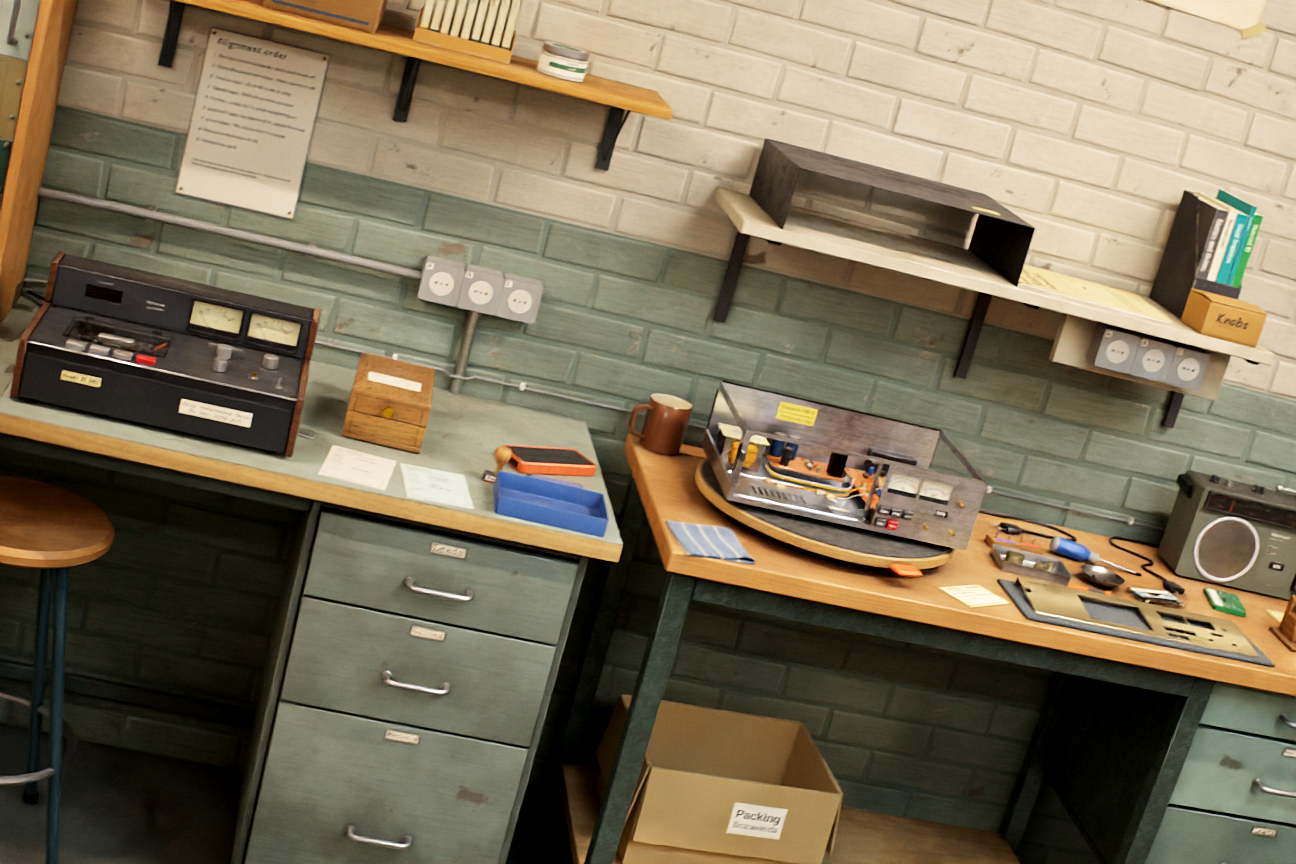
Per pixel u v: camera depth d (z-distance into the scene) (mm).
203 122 3398
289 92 3402
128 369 2930
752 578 3126
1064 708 3884
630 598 3790
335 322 3546
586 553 3060
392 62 3417
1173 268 3624
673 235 3576
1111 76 3592
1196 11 3569
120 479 3579
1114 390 3787
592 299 3598
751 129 3535
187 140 3404
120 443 2908
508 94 3459
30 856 3296
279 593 3690
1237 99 3637
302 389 3022
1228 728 3394
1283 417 3854
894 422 3547
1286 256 3747
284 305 3201
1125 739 3620
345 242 3503
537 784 3884
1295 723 3373
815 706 3914
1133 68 3591
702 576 3114
